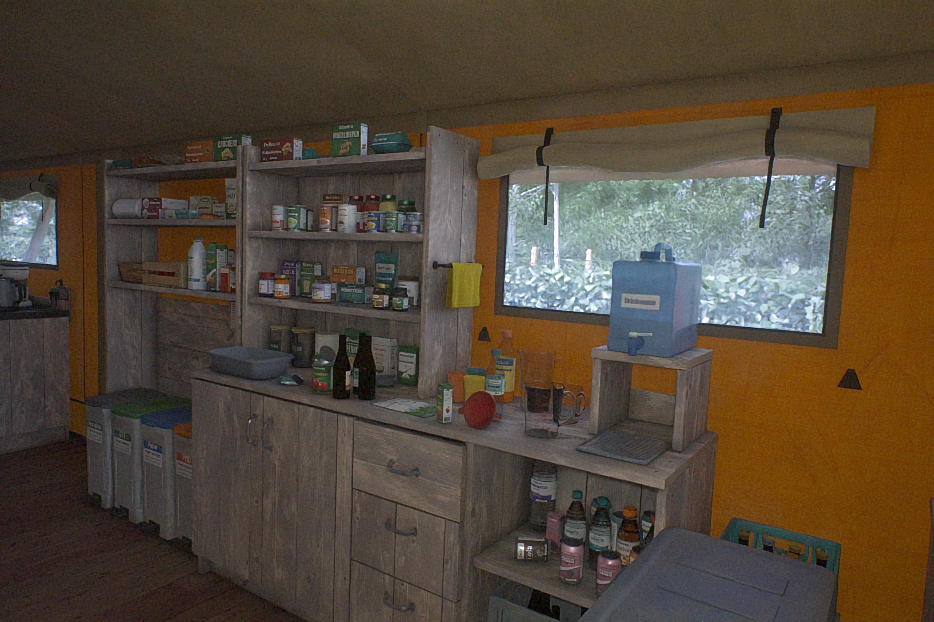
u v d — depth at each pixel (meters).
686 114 2.041
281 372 2.551
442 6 1.920
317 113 2.883
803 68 1.847
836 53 1.767
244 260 2.800
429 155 2.196
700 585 1.202
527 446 1.759
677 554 1.334
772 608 1.131
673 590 1.180
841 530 1.852
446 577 1.936
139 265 3.345
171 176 3.343
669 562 1.297
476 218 2.451
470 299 2.337
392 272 2.583
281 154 2.712
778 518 1.949
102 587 2.607
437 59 2.225
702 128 2.006
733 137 1.879
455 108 2.543
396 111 2.692
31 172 4.720
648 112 2.110
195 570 2.773
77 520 3.219
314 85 2.624
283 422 2.330
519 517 2.178
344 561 2.187
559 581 1.817
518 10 1.856
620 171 2.097
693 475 1.771
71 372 4.522
